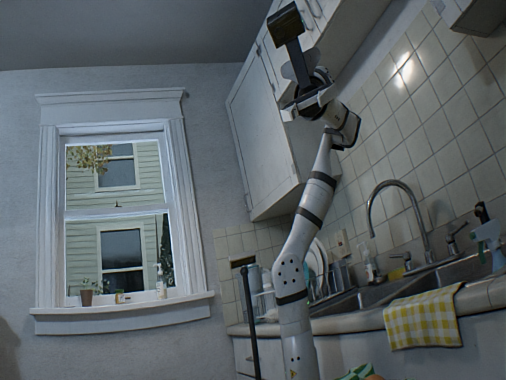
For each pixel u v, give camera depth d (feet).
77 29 6.470
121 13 6.235
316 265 3.816
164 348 4.674
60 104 6.782
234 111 6.501
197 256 5.373
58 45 6.779
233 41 7.020
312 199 2.370
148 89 6.869
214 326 4.823
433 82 2.413
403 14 2.832
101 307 4.790
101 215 5.988
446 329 1.039
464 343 0.923
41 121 6.600
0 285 5.083
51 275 5.176
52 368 4.478
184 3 6.110
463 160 1.981
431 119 2.454
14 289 5.070
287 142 4.450
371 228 2.759
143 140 6.936
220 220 5.749
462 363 0.905
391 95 3.134
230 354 4.573
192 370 4.480
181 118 6.716
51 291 5.046
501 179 1.509
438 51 2.314
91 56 7.129
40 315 4.840
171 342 4.720
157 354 4.628
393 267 2.878
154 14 6.305
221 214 5.805
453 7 1.541
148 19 6.401
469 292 0.950
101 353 4.632
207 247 5.506
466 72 1.940
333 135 2.521
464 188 1.947
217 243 5.527
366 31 3.470
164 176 6.504
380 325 1.632
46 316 4.838
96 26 6.451
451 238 1.827
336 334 2.189
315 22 3.632
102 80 7.223
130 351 4.655
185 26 6.600
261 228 5.646
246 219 5.747
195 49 7.166
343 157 4.175
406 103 2.864
